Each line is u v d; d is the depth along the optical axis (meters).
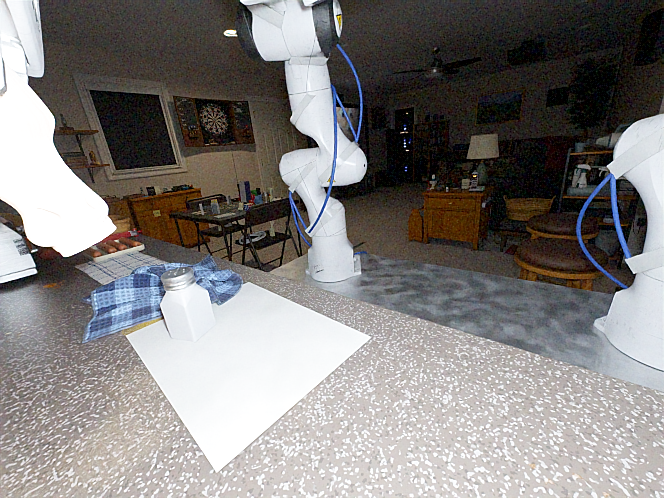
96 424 0.279
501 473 0.207
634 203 2.154
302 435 0.249
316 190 0.806
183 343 0.390
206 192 4.453
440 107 7.485
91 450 0.254
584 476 0.201
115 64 3.380
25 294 0.610
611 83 5.207
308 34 0.547
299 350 0.354
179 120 3.869
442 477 0.208
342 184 0.792
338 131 0.737
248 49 0.582
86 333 0.432
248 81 4.742
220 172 4.586
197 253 0.773
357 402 0.276
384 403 0.272
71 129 3.014
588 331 0.551
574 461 0.210
